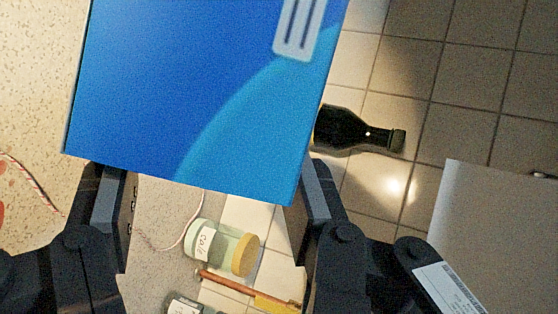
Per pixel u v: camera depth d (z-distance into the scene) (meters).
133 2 0.101
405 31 0.695
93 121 0.105
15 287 0.090
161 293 0.622
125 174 0.116
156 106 0.105
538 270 0.441
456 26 0.668
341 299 0.087
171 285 0.644
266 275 0.703
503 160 0.611
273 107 0.109
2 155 0.340
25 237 0.382
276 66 0.108
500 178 0.468
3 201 0.354
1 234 0.359
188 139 0.107
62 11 0.364
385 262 0.109
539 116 0.605
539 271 0.441
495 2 0.653
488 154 0.619
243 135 0.109
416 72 0.677
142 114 0.105
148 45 0.103
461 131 0.638
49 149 0.384
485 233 0.463
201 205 0.666
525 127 0.609
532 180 0.457
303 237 0.117
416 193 0.644
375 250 0.111
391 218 0.651
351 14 0.733
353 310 0.085
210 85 0.106
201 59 0.105
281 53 0.108
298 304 0.644
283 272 0.694
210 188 0.110
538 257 0.443
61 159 0.399
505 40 0.639
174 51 0.104
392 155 0.667
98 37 0.102
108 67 0.103
